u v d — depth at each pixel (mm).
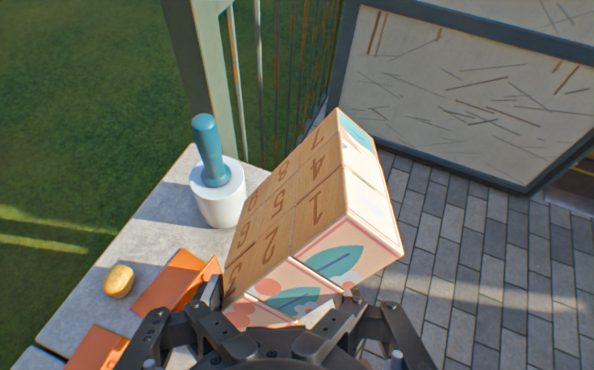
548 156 1454
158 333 162
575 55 1111
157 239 584
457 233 1554
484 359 1262
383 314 179
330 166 211
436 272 1442
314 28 1173
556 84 1215
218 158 477
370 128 1732
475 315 1351
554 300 1405
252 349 140
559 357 1281
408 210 1608
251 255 235
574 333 1335
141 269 553
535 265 1488
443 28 1219
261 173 676
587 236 1588
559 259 1512
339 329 156
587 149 1341
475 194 1684
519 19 1105
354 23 1321
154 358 155
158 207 619
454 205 1640
